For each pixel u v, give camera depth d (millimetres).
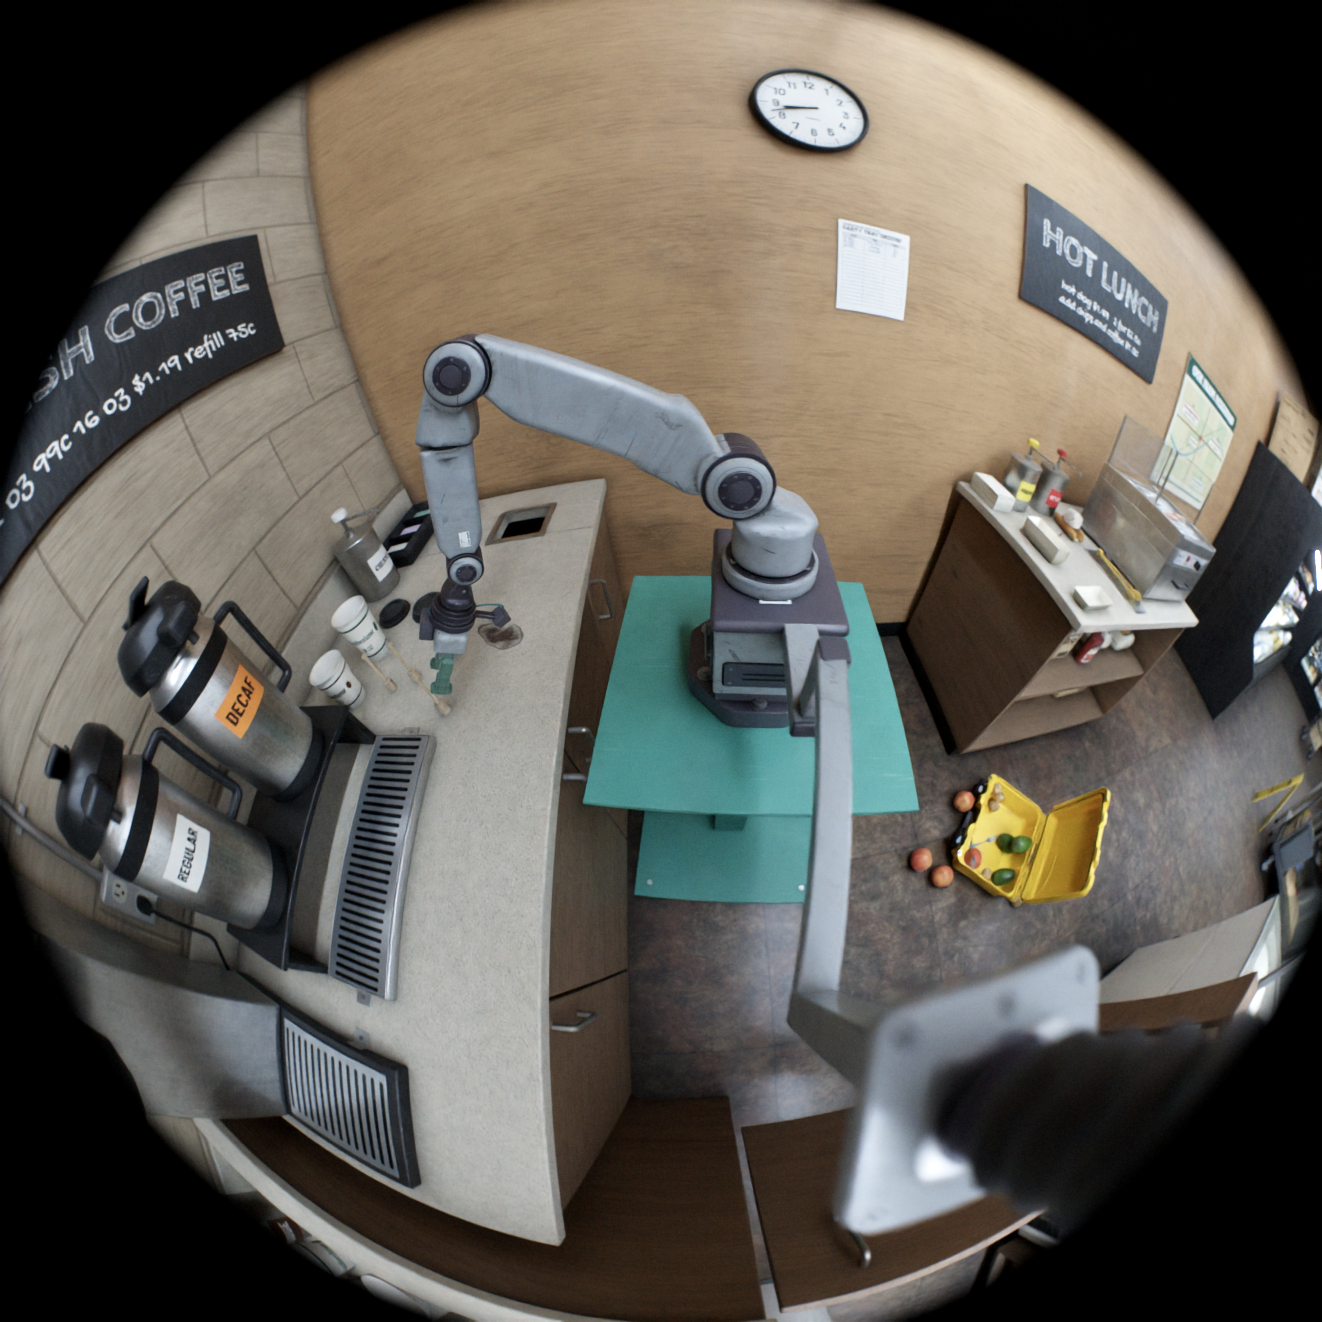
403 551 924
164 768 283
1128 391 584
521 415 305
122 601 198
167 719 213
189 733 244
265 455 504
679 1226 176
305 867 451
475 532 415
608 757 590
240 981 243
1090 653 978
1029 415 852
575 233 565
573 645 730
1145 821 935
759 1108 698
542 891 457
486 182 387
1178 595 651
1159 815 913
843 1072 77
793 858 1226
